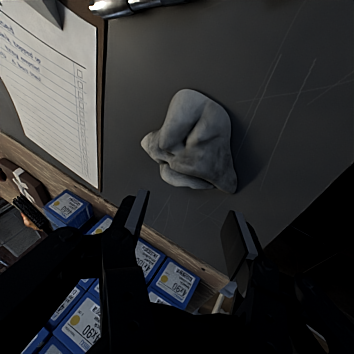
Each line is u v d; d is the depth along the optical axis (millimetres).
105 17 186
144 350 51
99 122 297
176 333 62
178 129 198
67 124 339
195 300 559
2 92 395
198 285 490
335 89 147
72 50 242
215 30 163
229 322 70
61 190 573
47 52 265
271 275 91
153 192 339
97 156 353
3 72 343
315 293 87
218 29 161
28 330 67
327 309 82
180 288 438
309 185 200
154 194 341
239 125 200
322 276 1377
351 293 1341
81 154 373
